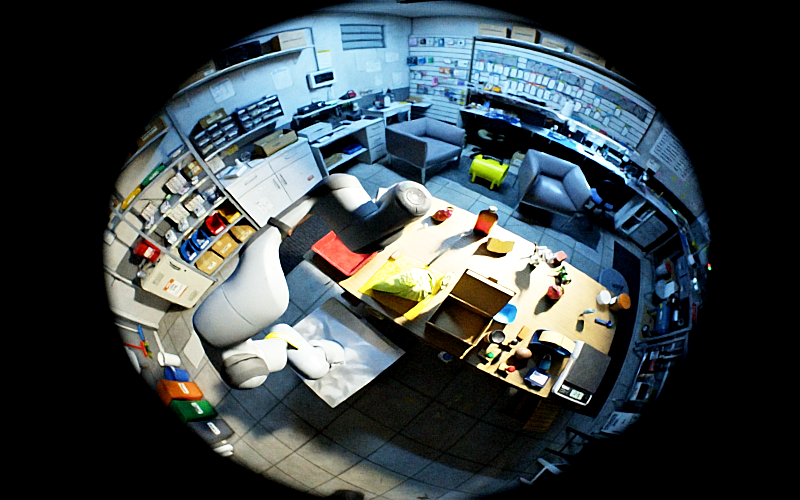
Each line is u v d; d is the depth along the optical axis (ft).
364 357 2.811
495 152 10.238
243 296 0.778
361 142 8.297
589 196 5.149
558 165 6.206
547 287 2.880
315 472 2.513
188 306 5.040
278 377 4.393
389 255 3.241
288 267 6.368
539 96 5.909
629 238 6.779
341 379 2.597
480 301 2.491
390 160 8.826
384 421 3.857
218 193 4.984
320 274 6.244
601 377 1.802
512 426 3.527
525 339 2.462
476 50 5.201
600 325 2.430
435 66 6.941
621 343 4.414
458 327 2.607
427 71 7.390
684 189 3.587
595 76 3.275
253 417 3.461
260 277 0.847
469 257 3.205
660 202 4.815
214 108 3.234
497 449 3.100
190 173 3.823
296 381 4.385
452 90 7.764
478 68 6.093
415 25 4.745
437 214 3.463
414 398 4.253
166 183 3.254
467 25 3.919
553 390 1.909
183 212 4.302
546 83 5.087
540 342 2.282
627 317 4.915
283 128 5.911
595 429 2.711
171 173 3.404
